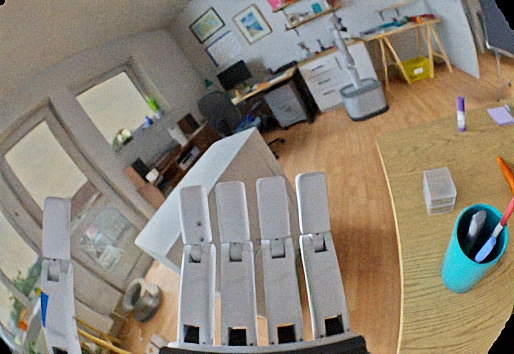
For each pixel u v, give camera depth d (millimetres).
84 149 1596
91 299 1207
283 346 51
